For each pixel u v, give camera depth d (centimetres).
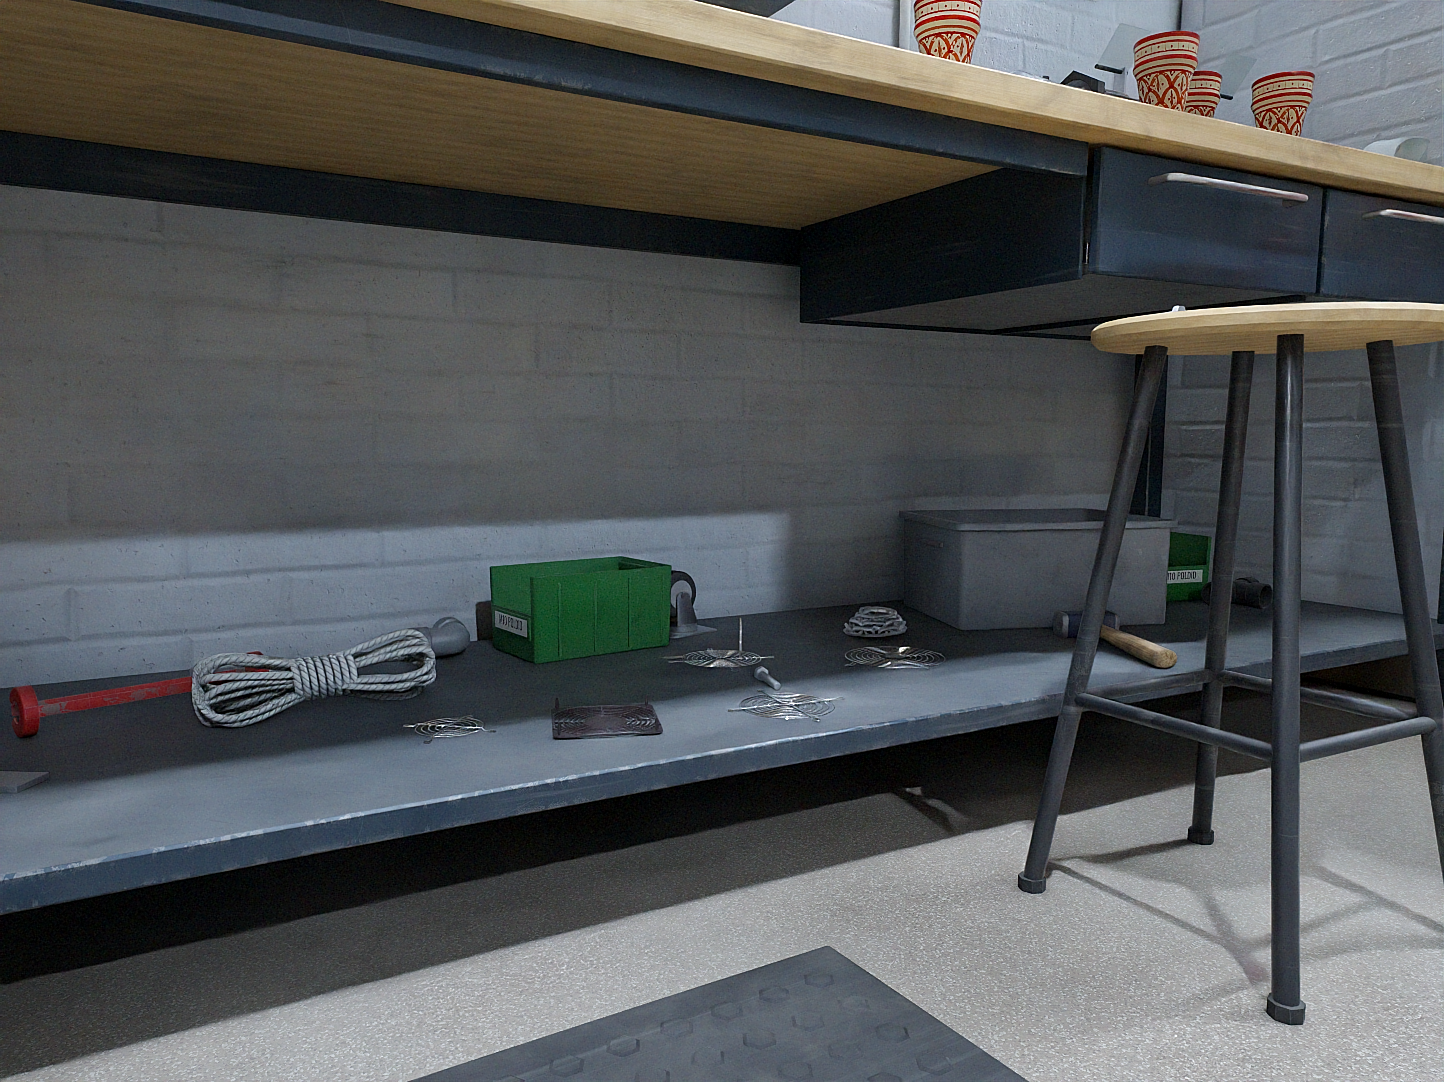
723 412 190.1
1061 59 223.0
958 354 216.4
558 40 96.0
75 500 142.1
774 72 105.0
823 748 116.4
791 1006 93.1
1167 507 246.1
